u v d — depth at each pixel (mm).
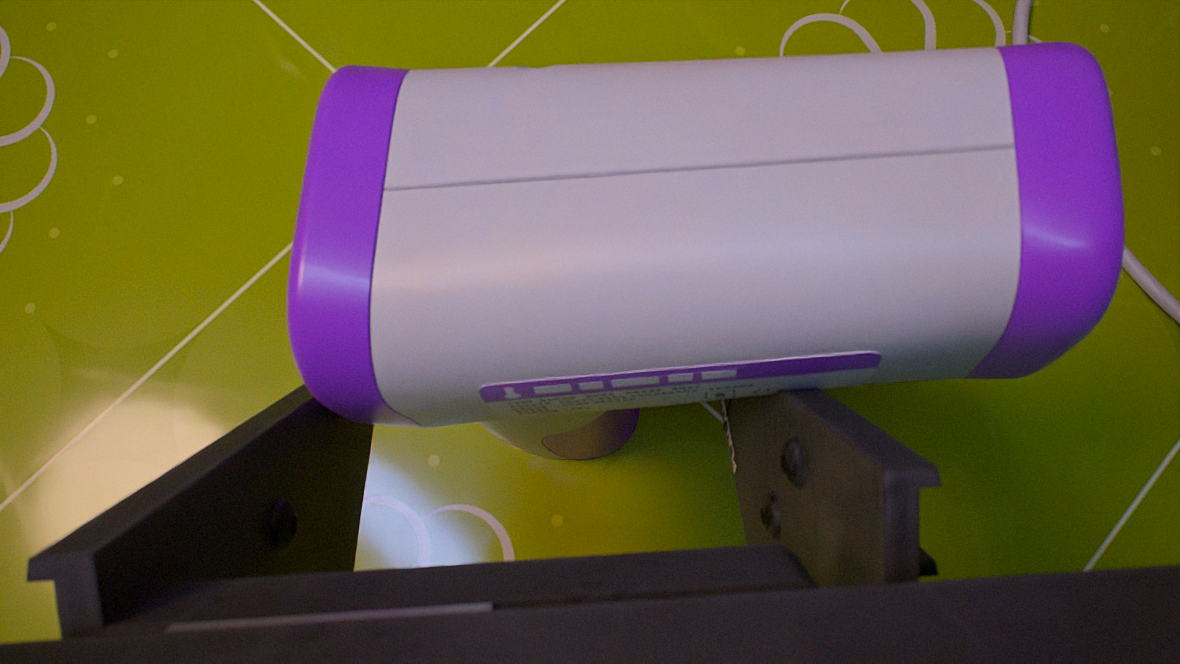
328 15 257
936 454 221
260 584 62
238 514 79
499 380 88
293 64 252
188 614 58
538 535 215
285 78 251
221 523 75
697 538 215
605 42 255
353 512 120
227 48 254
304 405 100
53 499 216
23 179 241
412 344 86
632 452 221
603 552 214
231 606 59
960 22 258
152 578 63
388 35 255
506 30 256
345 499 116
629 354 83
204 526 72
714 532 215
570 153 83
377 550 213
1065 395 226
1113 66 254
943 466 220
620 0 259
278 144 245
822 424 81
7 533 214
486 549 214
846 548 75
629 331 80
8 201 239
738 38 256
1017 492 219
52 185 241
